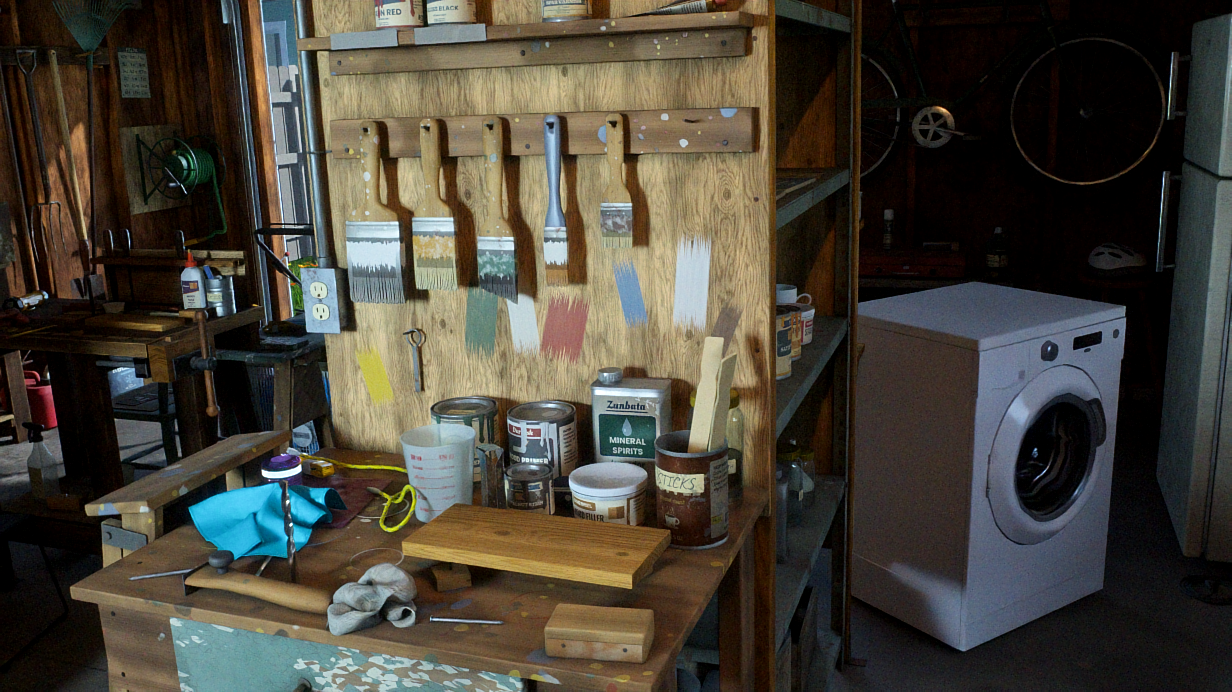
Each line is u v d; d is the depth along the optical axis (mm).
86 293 5648
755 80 1554
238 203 6460
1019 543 2823
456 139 1718
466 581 1387
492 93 1699
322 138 1825
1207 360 3054
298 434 3941
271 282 6402
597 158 1664
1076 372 2792
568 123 1647
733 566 1627
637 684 1152
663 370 1708
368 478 1791
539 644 1239
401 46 1707
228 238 6436
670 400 1676
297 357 3513
